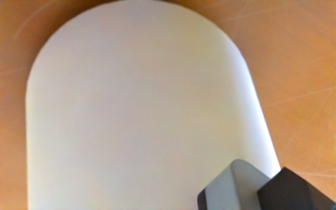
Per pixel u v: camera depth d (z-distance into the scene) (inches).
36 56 5.55
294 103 6.55
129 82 4.17
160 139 3.66
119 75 4.25
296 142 6.88
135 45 4.57
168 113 3.89
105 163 3.56
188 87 4.21
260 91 6.35
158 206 3.20
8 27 5.33
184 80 4.27
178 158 3.53
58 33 5.15
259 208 2.76
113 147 3.65
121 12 5.00
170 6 5.24
